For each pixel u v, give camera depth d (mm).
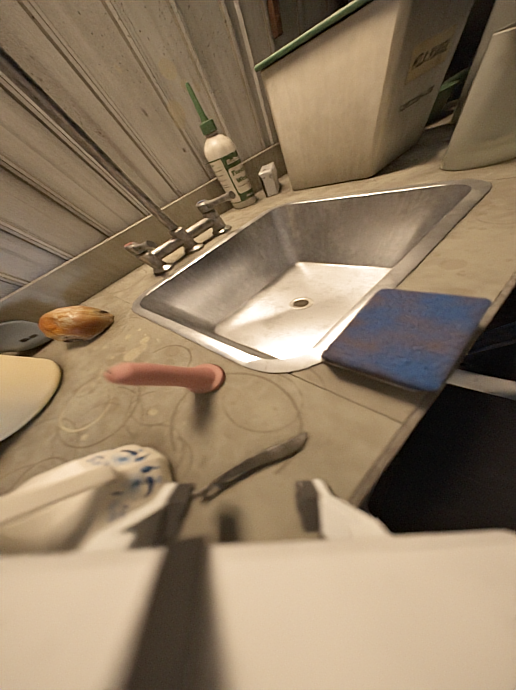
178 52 304
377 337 120
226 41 331
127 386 206
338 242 433
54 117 201
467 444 499
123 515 94
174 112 338
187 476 132
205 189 437
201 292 408
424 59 249
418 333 113
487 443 489
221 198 319
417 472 495
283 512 105
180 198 415
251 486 117
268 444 129
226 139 353
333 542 56
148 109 319
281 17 360
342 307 411
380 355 112
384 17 198
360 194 318
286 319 440
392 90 246
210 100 363
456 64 497
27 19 218
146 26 271
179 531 75
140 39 274
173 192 414
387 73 232
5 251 309
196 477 130
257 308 496
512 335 323
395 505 471
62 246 349
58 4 224
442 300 122
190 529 113
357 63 233
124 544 58
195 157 402
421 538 58
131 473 111
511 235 175
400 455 538
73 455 172
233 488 119
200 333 220
